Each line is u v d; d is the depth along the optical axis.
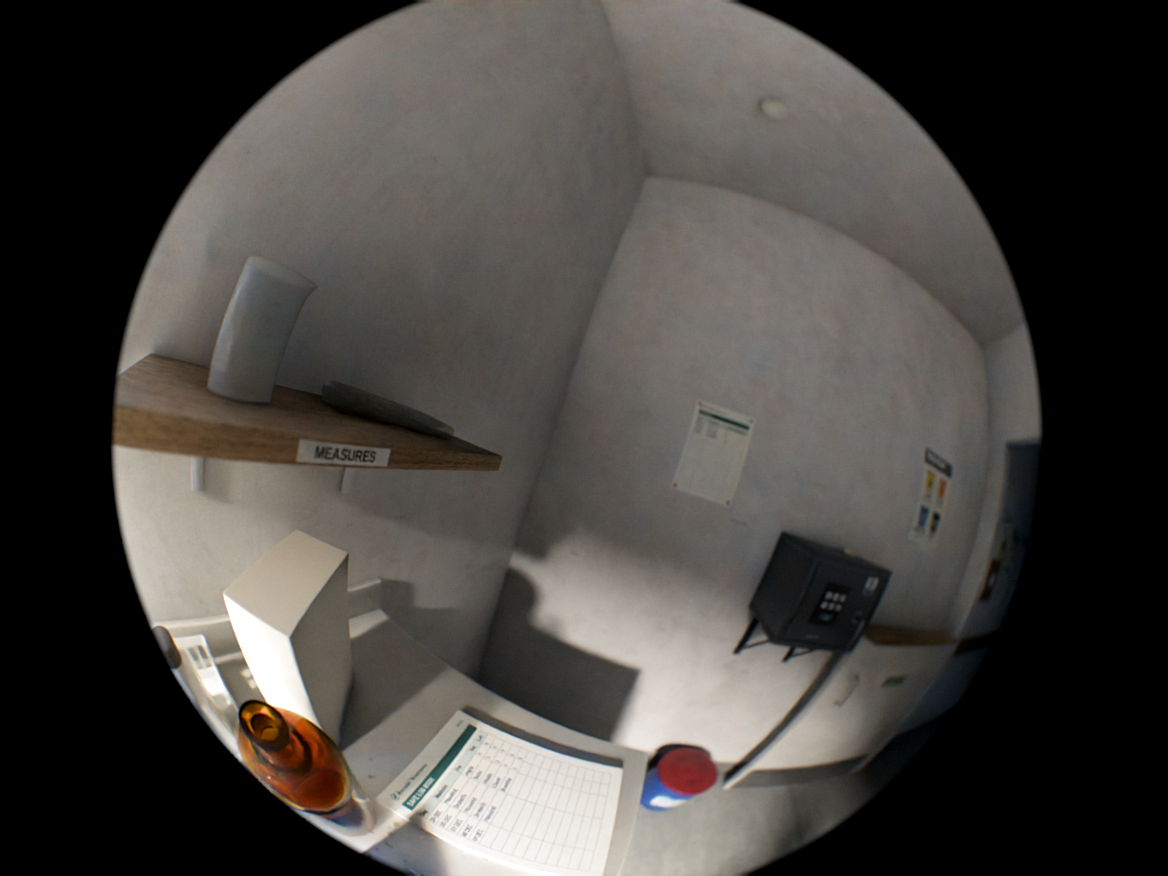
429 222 0.315
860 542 0.686
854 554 0.588
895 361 0.675
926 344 0.597
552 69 0.265
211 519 0.127
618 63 0.382
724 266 0.919
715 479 0.876
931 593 0.470
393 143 0.182
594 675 0.907
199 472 0.110
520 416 0.796
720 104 0.464
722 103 0.455
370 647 0.316
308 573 0.170
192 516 0.098
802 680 0.661
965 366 0.466
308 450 0.128
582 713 0.895
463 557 0.717
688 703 0.790
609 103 0.501
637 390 0.973
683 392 0.931
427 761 0.160
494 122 0.285
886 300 0.683
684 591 0.866
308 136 0.078
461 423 0.572
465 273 0.432
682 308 0.953
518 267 0.556
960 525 0.443
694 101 0.499
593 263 0.886
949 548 0.462
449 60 0.120
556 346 0.857
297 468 0.255
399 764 0.140
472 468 0.312
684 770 0.548
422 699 0.271
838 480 0.746
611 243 0.963
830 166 0.458
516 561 1.033
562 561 0.987
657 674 0.846
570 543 0.986
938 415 0.570
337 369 0.283
